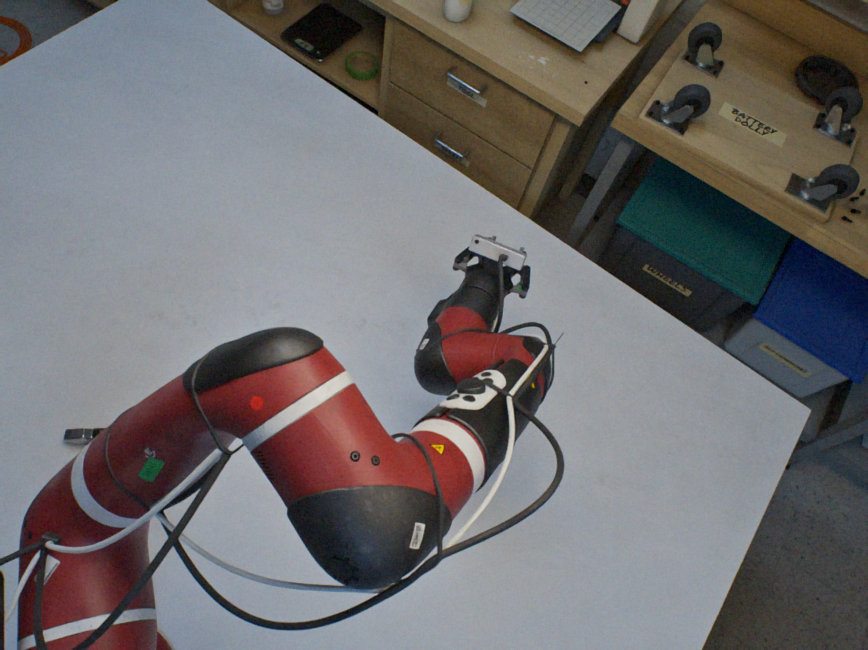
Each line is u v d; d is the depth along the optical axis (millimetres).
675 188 1957
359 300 1307
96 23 1553
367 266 1346
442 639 1043
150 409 571
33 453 1087
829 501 2075
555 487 561
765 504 1227
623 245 1958
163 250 1297
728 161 1412
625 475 1215
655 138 1451
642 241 1897
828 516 2051
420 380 914
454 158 1848
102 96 1454
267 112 1500
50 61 1480
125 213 1324
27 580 680
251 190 1393
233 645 999
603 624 1088
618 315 1377
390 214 1415
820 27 1620
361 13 2086
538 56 1510
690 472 1236
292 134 1480
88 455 647
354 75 1934
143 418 576
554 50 1528
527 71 1481
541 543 1135
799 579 1945
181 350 1206
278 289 1293
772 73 1602
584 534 1153
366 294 1315
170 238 1312
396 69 1728
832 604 1924
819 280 1922
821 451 1955
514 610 1078
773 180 1405
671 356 1349
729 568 1161
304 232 1363
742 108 1499
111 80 1479
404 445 572
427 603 1065
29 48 2470
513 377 742
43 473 1074
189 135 1438
